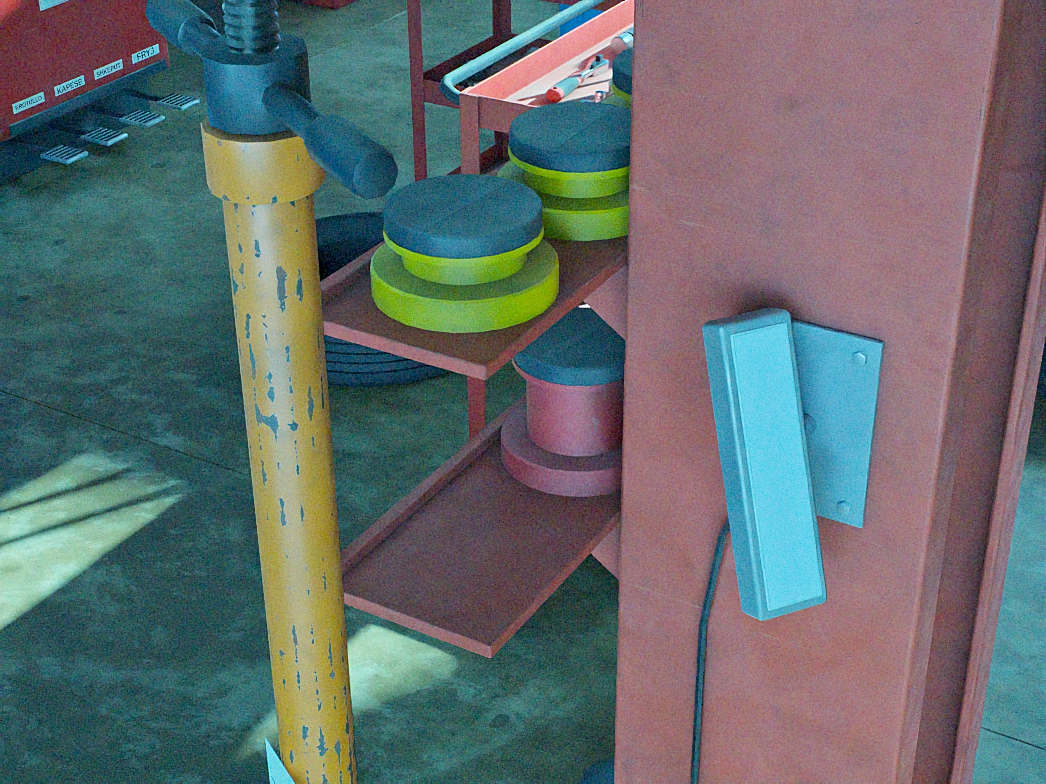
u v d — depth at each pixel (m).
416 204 1.202
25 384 3.585
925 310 1.177
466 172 2.755
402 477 3.257
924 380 1.202
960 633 1.637
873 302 1.196
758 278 1.236
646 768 1.526
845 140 1.152
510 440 1.462
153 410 3.486
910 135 1.126
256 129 0.738
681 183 1.234
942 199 1.134
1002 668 2.748
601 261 1.275
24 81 4.361
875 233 1.171
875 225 1.168
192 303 3.907
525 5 5.865
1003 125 1.137
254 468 0.840
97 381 3.593
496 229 1.164
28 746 2.607
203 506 3.176
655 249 1.271
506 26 4.170
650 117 1.223
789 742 1.422
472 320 1.173
